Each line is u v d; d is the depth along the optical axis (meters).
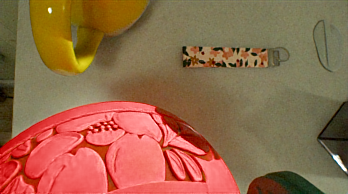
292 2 0.293
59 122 0.067
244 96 0.251
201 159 0.066
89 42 0.168
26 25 0.207
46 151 0.055
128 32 0.230
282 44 0.277
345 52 0.301
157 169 0.055
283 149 0.252
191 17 0.251
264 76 0.262
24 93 0.197
